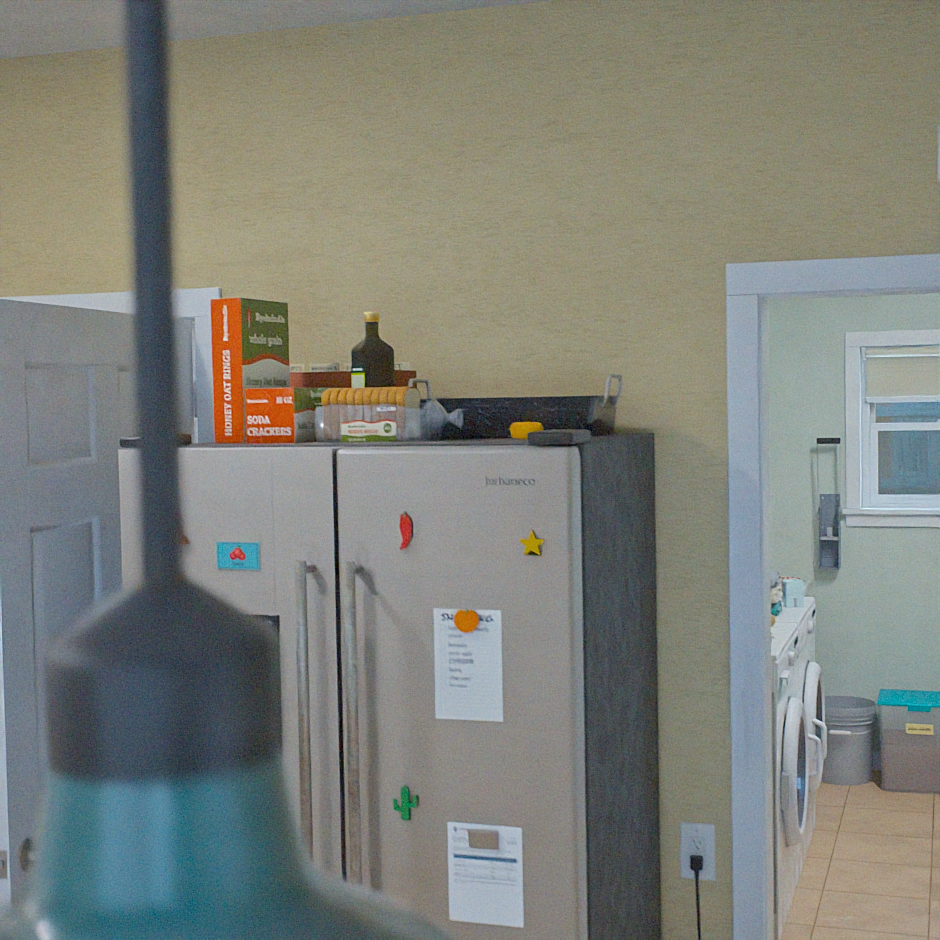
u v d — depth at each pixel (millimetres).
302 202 3534
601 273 3312
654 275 3275
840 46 3124
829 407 7053
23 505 2860
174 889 343
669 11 3234
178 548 369
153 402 365
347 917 370
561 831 2579
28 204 3776
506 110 3362
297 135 3529
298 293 3550
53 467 2974
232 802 352
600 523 2739
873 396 7006
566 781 2572
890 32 3090
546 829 2588
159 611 357
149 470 366
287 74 3529
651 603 3201
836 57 3127
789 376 7105
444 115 3410
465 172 3401
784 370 7111
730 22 3193
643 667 3116
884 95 3101
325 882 383
